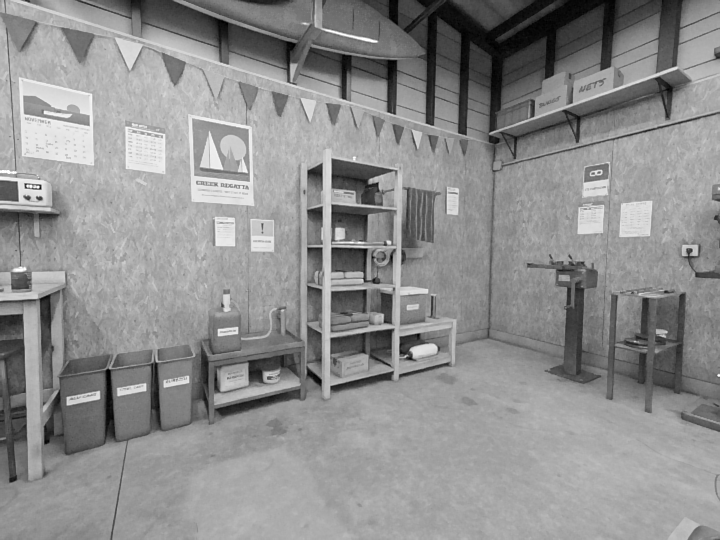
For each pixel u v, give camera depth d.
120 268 2.066
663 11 2.686
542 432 1.971
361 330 2.506
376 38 2.696
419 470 1.614
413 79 3.375
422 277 3.453
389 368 2.690
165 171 2.168
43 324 1.893
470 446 1.817
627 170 2.879
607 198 3.006
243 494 1.448
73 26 1.900
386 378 2.757
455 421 2.079
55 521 1.313
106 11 2.051
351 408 2.230
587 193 3.139
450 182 3.604
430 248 3.493
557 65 3.454
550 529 1.291
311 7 2.218
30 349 1.505
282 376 2.455
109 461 1.670
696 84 2.520
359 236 3.004
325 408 2.226
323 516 1.333
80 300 1.972
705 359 2.502
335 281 2.508
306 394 2.437
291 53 2.583
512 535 1.260
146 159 2.108
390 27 2.765
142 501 1.409
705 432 2.016
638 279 2.826
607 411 2.249
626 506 1.417
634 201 2.840
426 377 2.790
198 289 2.308
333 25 2.489
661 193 2.692
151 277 2.156
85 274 1.978
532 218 3.599
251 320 2.517
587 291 3.156
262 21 2.244
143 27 2.152
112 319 2.058
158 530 1.267
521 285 3.721
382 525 1.293
